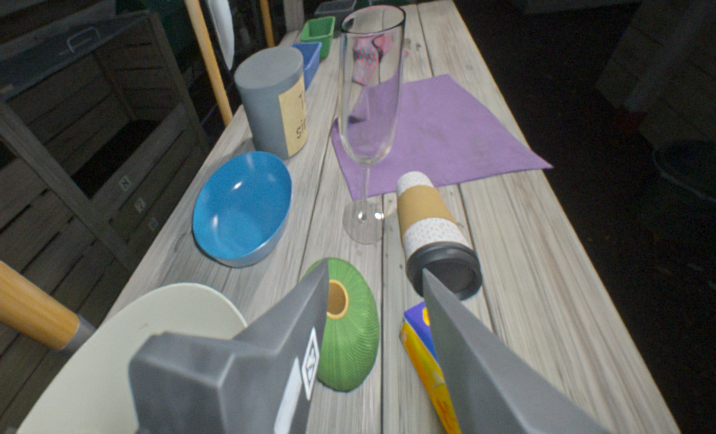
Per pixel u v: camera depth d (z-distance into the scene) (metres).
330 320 0.194
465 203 0.308
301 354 0.080
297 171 0.409
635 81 1.309
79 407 0.208
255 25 3.186
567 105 1.500
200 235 0.310
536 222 0.275
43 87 1.521
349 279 0.210
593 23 1.987
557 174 1.229
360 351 0.182
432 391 0.186
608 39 1.817
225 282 0.314
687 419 0.690
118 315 0.221
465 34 0.582
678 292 0.860
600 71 1.624
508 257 0.258
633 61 1.325
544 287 0.236
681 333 0.797
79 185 1.577
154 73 1.658
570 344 0.207
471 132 0.379
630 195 1.094
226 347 0.053
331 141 0.440
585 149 1.284
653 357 0.776
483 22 2.411
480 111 0.404
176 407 0.051
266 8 0.806
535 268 0.247
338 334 0.186
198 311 0.234
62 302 1.081
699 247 0.923
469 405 0.066
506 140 0.355
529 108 1.551
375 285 0.268
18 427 0.969
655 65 1.143
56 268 1.053
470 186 0.321
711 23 1.028
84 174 1.651
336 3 0.811
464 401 0.069
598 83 1.518
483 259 0.262
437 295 0.083
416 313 0.202
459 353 0.069
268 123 0.389
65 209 1.071
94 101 1.794
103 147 1.844
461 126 0.391
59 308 0.305
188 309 0.236
